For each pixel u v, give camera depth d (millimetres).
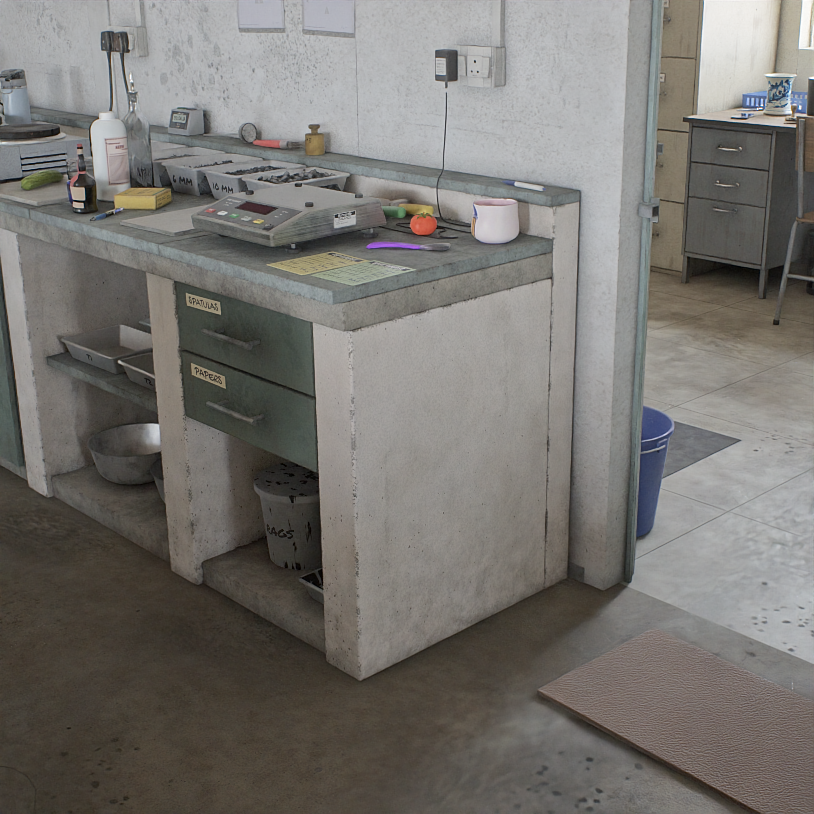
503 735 2464
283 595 2889
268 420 2671
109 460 3434
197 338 2799
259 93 3531
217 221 2690
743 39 5752
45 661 2746
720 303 5463
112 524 3360
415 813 2243
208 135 3659
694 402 4268
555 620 2886
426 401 2586
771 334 5012
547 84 2774
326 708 2560
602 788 2304
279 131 3506
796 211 5534
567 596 2992
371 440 2503
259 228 2596
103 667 2719
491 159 2949
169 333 2877
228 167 3274
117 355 3463
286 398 2603
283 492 2943
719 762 2355
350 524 2541
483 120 2938
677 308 5395
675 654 2718
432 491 2664
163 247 2733
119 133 3183
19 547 3281
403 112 3127
